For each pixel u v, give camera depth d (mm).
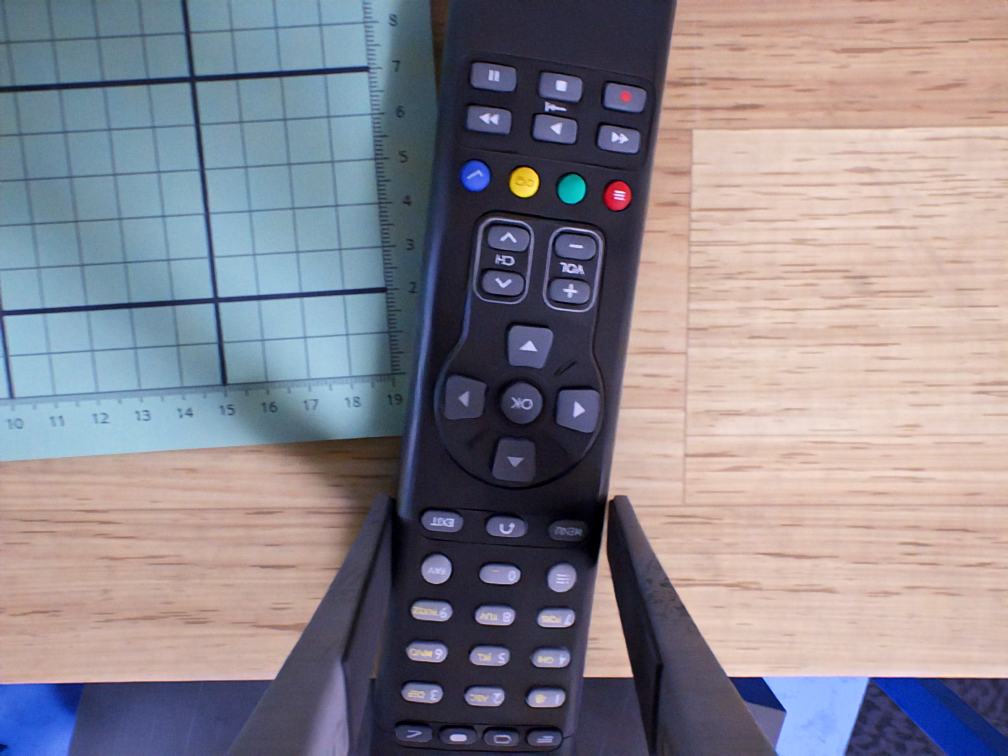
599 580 198
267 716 115
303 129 183
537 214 166
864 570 198
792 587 199
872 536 197
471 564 174
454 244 166
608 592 199
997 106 186
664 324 191
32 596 198
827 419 194
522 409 170
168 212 185
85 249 186
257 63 182
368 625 147
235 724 888
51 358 189
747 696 900
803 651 201
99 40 181
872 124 186
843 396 193
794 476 196
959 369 193
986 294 191
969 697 1151
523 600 176
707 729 112
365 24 181
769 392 193
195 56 182
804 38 184
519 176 164
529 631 178
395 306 188
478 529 173
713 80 185
